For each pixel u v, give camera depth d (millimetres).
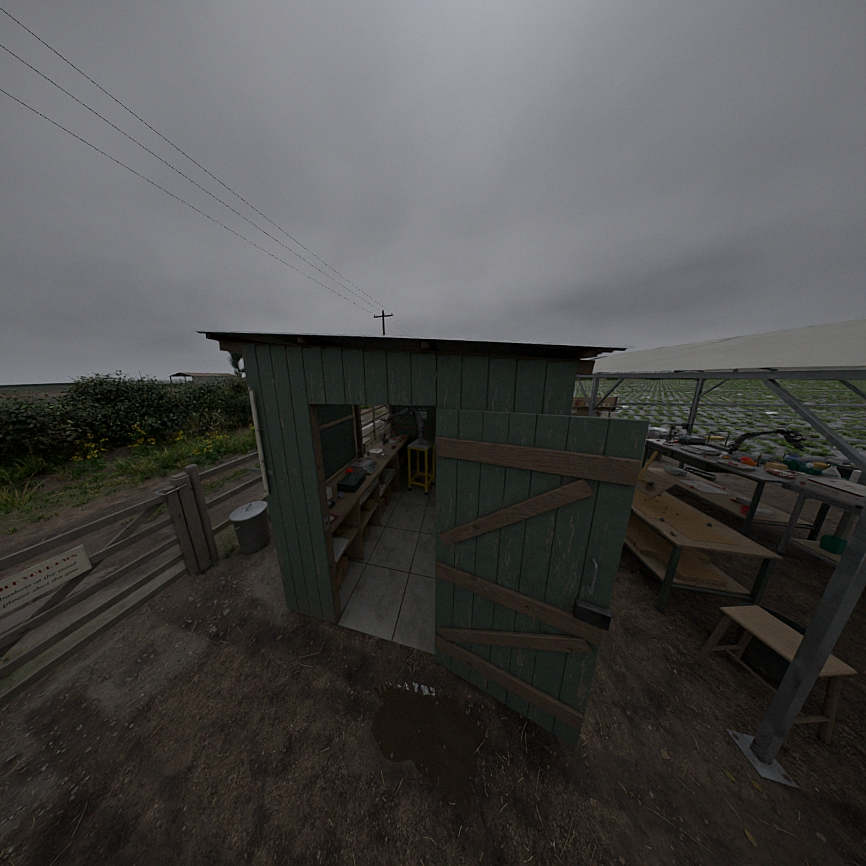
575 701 1037
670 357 2051
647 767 1035
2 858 844
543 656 1072
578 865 825
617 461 774
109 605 1570
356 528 2222
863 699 1222
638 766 1038
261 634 1637
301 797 978
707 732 1130
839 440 854
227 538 2648
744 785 976
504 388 1025
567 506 898
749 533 2544
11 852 856
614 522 830
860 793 944
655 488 1924
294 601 1748
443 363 1073
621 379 2069
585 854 844
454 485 1127
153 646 1557
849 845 840
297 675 1401
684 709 1214
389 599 1893
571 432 844
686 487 3169
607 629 877
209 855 853
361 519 2426
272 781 1019
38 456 4480
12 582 1208
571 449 854
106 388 5540
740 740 1097
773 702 999
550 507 910
